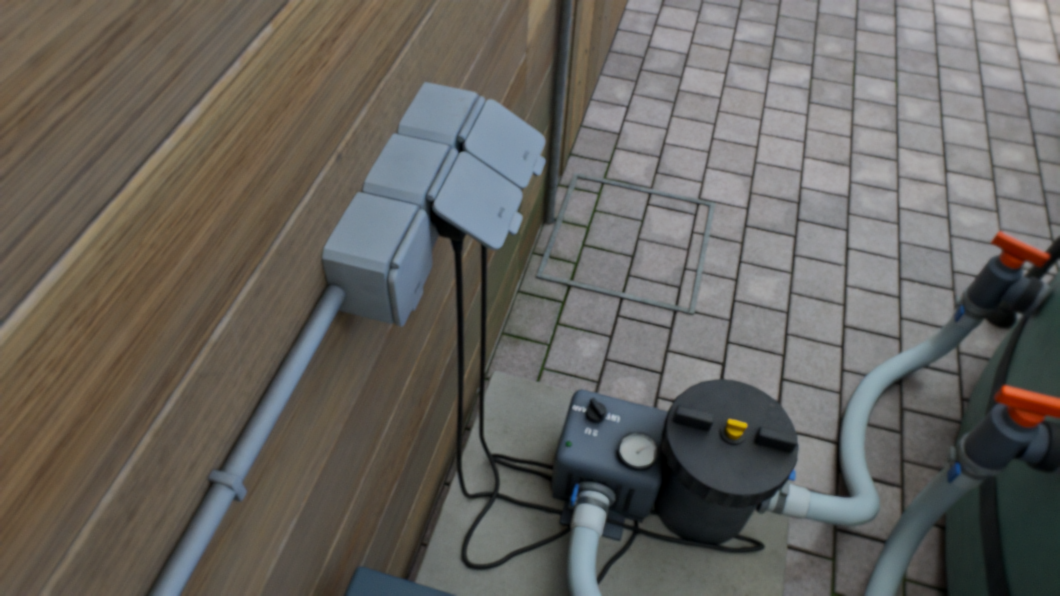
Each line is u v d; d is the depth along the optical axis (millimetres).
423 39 677
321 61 507
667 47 1957
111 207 351
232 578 560
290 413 591
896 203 1636
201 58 385
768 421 1014
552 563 1091
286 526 636
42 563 360
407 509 1028
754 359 1378
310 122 512
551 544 1108
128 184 359
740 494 950
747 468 971
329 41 511
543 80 1241
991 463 904
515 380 1275
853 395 1306
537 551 1101
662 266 1506
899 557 1080
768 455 983
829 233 1575
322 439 668
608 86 1851
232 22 403
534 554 1098
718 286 1479
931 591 1134
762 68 1920
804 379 1355
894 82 1897
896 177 1687
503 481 1165
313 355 608
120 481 404
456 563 1087
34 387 329
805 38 2001
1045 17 2098
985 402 1173
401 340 823
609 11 1762
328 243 579
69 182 321
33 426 334
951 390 1350
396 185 619
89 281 346
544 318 1419
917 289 1490
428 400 999
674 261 1514
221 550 533
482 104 691
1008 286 1176
